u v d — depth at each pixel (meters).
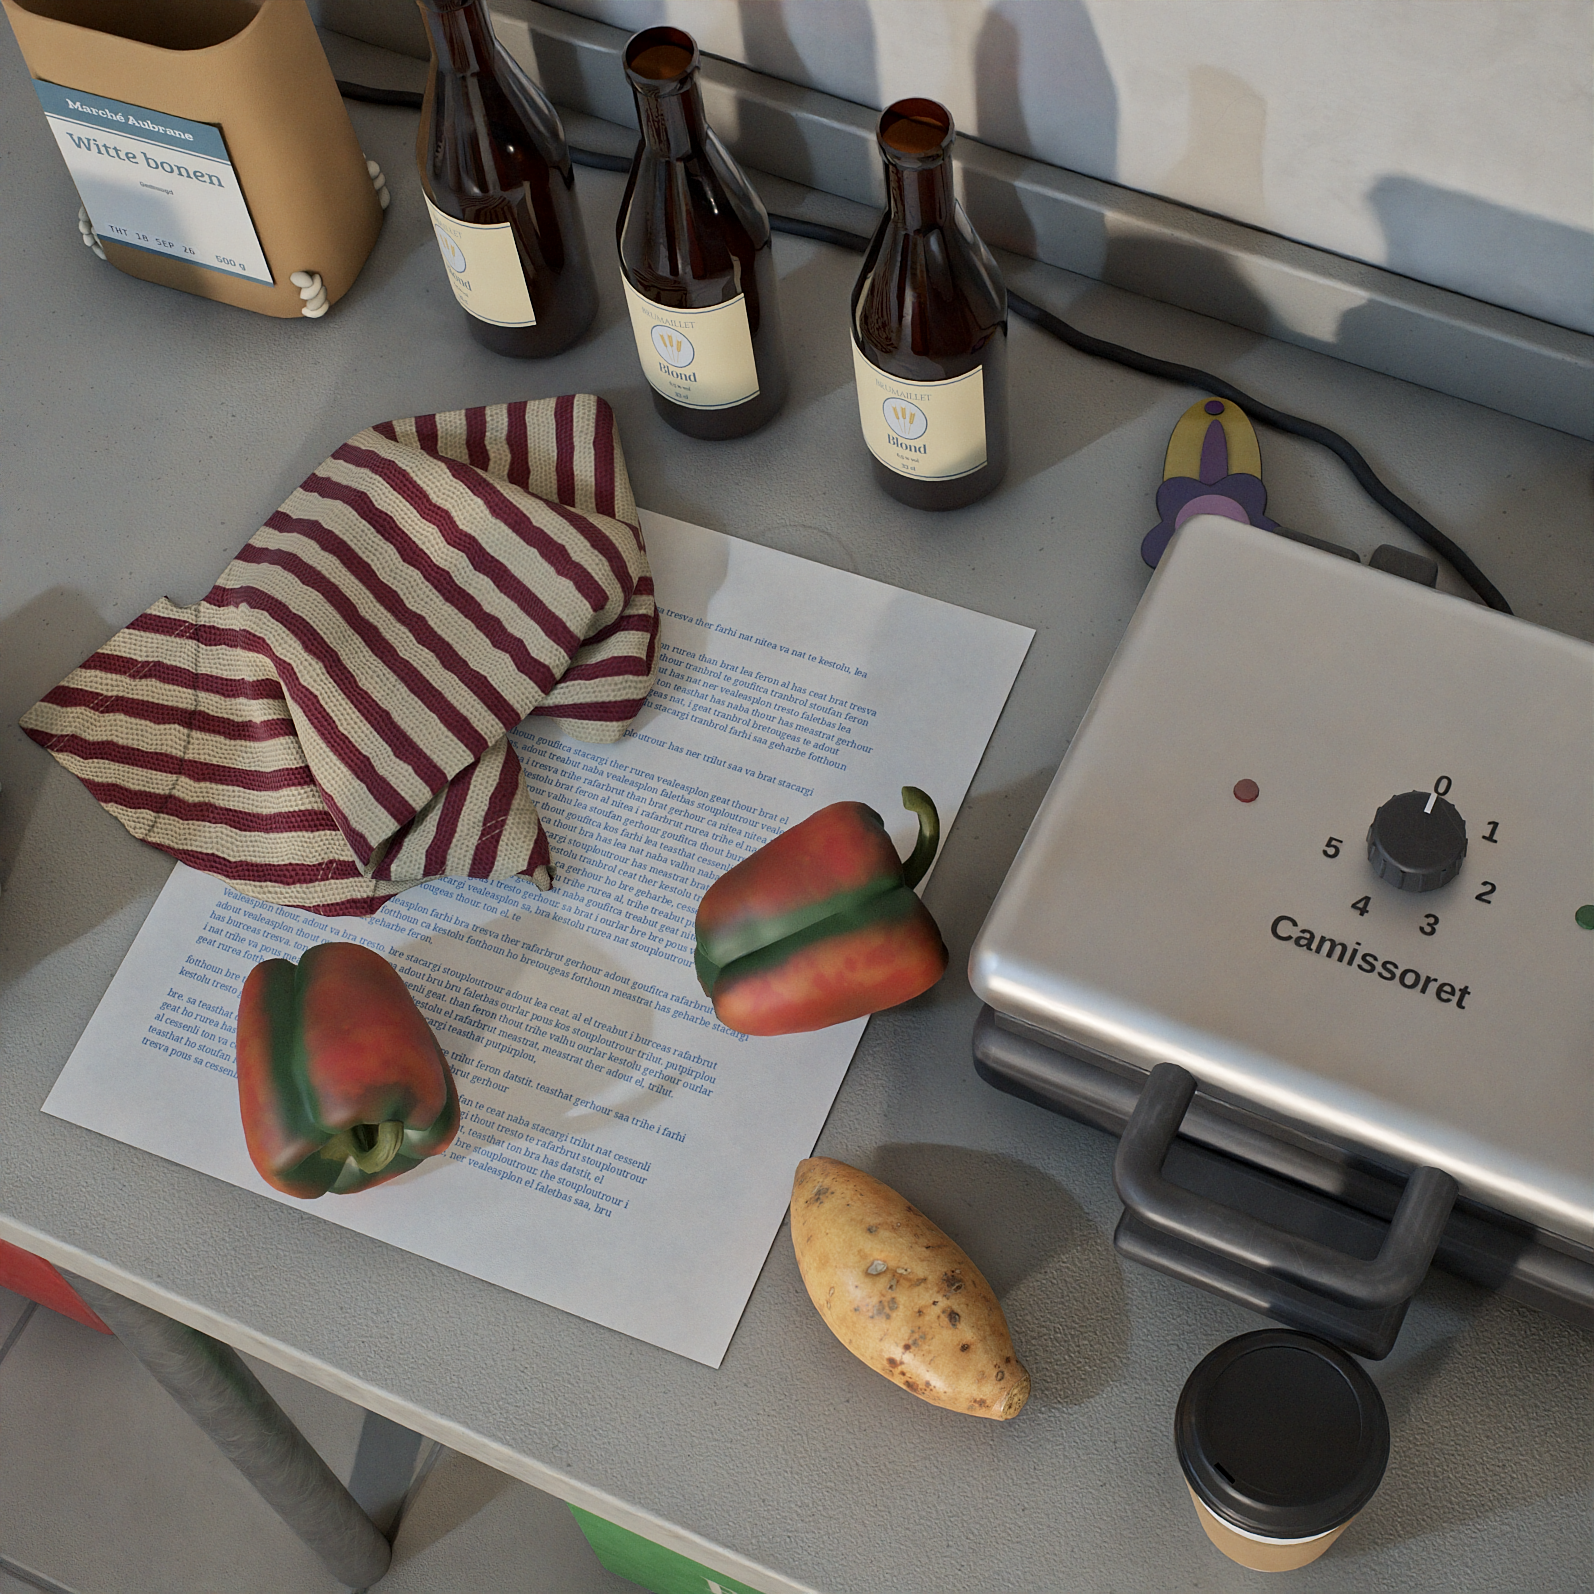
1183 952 1.007
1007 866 1.158
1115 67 1.188
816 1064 1.124
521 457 1.257
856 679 1.201
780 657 1.208
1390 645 1.057
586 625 1.185
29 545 1.264
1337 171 1.181
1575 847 1.014
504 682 1.183
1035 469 1.243
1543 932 1.001
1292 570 1.074
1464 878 1.012
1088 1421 1.054
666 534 1.240
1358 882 1.014
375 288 1.314
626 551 1.201
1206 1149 1.047
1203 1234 0.974
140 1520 1.983
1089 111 1.218
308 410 1.286
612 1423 1.067
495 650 1.191
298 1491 1.758
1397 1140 0.976
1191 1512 1.036
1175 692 1.054
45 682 1.231
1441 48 1.099
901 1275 1.034
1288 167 1.192
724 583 1.227
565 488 1.244
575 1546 1.953
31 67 1.217
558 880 1.169
